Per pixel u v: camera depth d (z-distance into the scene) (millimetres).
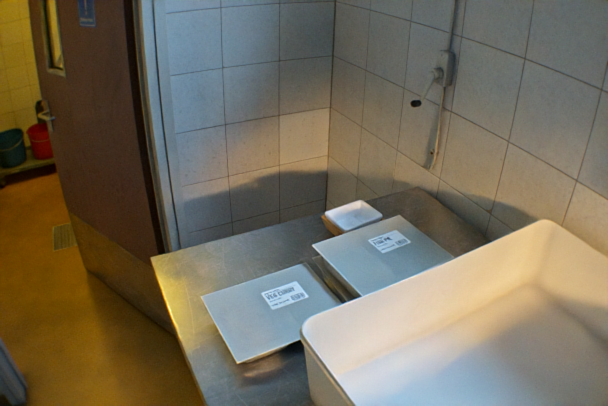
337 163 1757
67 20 1515
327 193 1890
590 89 768
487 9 945
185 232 1643
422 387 717
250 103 1538
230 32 1379
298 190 1820
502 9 907
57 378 1780
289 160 1731
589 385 694
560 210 902
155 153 1467
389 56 1317
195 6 1283
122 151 1631
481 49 997
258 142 1628
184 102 1420
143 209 1715
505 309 878
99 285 2354
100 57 1473
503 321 849
